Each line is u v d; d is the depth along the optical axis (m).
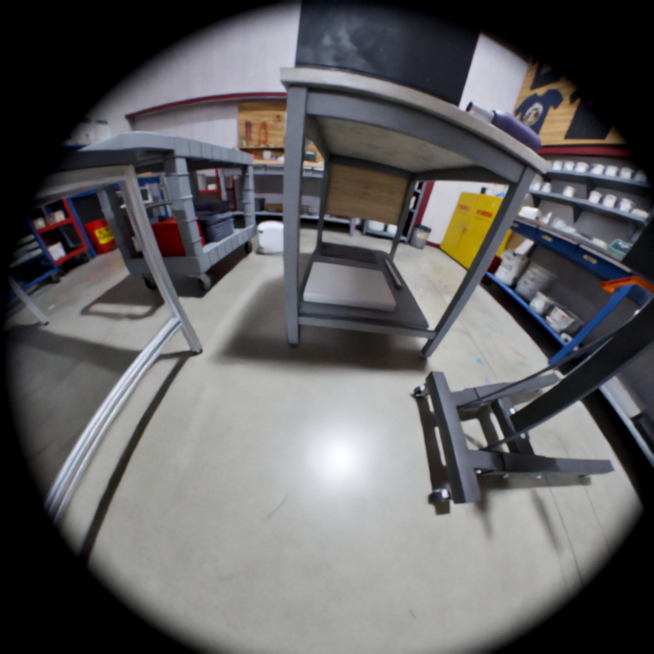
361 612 0.240
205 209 0.962
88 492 0.252
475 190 2.378
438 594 0.268
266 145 1.947
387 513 0.429
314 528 0.381
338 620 0.223
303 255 1.680
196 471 0.415
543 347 1.279
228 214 1.163
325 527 0.387
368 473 0.511
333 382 0.738
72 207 0.854
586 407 0.819
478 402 0.587
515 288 1.614
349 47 0.177
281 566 0.300
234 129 1.748
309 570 0.304
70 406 0.379
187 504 0.347
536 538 0.343
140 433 0.431
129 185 0.254
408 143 0.513
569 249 0.889
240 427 0.544
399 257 2.134
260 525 0.362
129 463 0.359
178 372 0.628
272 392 0.660
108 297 0.857
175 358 0.669
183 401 0.554
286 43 1.009
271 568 0.292
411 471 0.526
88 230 1.112
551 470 0.401
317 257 1.160
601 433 0.665
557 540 0.322
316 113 0.281
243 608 0.210
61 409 0.355
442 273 2.028
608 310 0.654
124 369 0.565
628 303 0.748
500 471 0.408
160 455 0.410
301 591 0.265
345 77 0.215
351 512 0.424
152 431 0.450
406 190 1.190
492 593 0.249
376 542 0.370
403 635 0.197
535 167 0.297
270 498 0.417
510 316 1.579
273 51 1.066
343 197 1.242
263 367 0.732
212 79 1.187
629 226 0.612
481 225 2.066
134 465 0.361
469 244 2.339
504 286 1.645
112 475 0.315
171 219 0.837
